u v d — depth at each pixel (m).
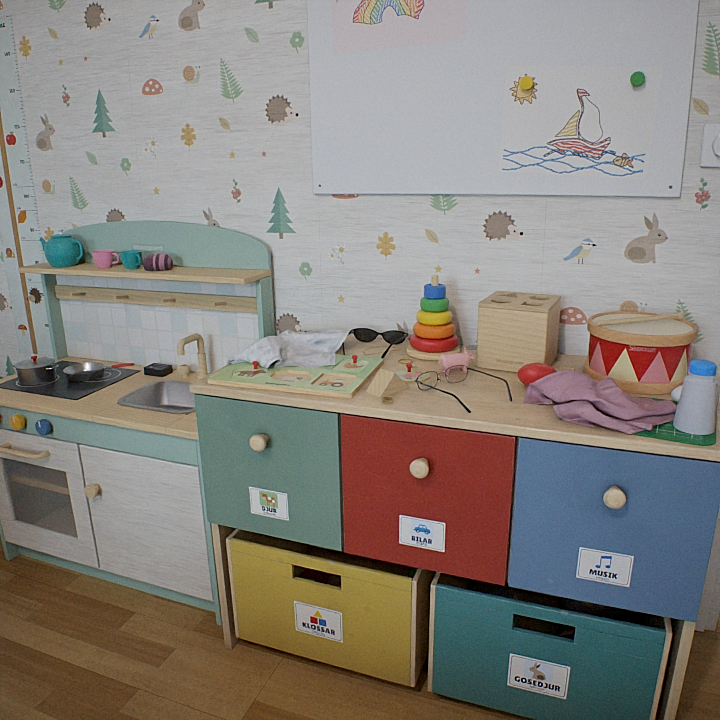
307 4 1.363
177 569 1.502
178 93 1.552
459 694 1.224
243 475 1.238
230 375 1.238
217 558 1.354
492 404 1.093
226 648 1.428
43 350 1.979
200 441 1.254
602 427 0.989
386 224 1.454
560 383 1.062
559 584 1.055
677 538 0.959
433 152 1.357
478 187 1.344
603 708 1.115
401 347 1.442
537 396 1.122
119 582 1.653
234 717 1.243
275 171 1.517
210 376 1.234
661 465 0.937
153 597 1.607
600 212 1.281
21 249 1.893
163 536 1.487
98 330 1.830
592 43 1.187
